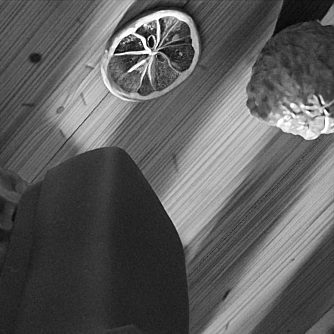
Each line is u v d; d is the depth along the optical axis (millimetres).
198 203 484
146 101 421
